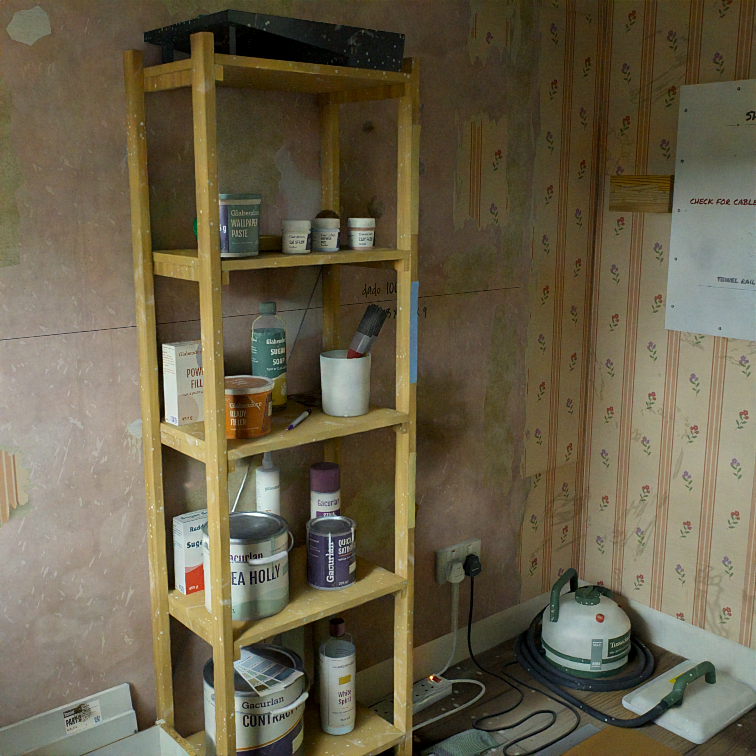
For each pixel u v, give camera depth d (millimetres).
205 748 1886
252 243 1570
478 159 2215
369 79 1618
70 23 1550
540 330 2465
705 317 2256
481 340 2325
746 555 2325
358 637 2212
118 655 1800
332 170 1887
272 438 1620
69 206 1598
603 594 2530
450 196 2177
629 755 2057
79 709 1744
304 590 1817
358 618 2202
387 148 2032
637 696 2251
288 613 1720
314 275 1959
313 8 1853
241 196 1532
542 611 2575
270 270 1885
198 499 1861
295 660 1843
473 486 2393
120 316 1691
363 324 1804
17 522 1628
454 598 2362
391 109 2022
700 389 2365
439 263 2189
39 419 1624
